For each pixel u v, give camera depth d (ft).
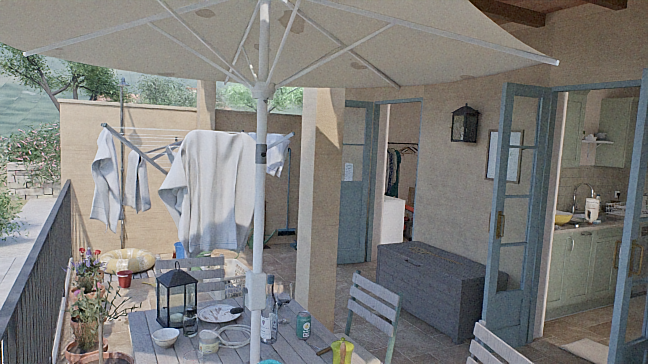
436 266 12.377
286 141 12.085
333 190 8.938
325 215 8.919
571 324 13.239
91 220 17.300
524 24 11.156
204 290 9.008
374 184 18.525
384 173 18.842
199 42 6.331
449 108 14.311
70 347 9.270
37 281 7.429
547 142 11.235
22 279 5.959
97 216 11.290
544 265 11.956
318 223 8.865
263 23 5.129
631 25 9.438
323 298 9.132
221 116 19.211
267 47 5.176
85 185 17.057
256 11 5.638
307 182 8.929
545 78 11.252
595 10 10.113
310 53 6.747
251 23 5.951
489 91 12.853
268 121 20.251
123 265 15.600
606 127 15.992
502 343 5.810
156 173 18.228
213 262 9.096
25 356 6.219
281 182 20.917
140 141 17.796
